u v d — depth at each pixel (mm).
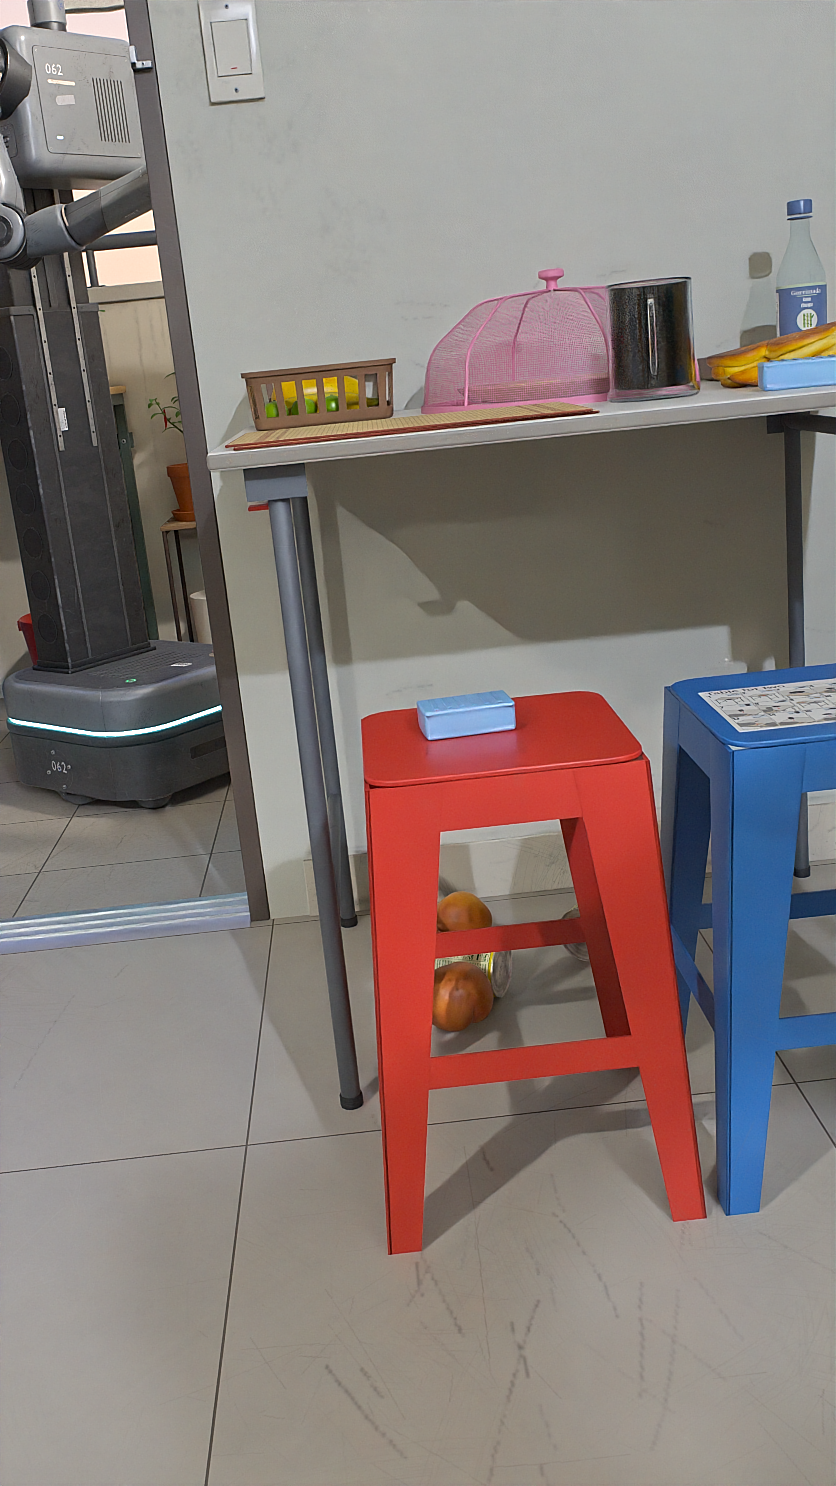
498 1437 1043
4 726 3457
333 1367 1133
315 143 1790
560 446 1909
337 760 1955
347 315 1849
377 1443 1049
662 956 1219
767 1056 1244
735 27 1779
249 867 2046
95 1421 1100
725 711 1283
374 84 1775
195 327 1843
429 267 1838
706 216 1839
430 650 1977
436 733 1282
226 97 1761
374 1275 1241
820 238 1854
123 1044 1725
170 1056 1682
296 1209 1351
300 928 2027
